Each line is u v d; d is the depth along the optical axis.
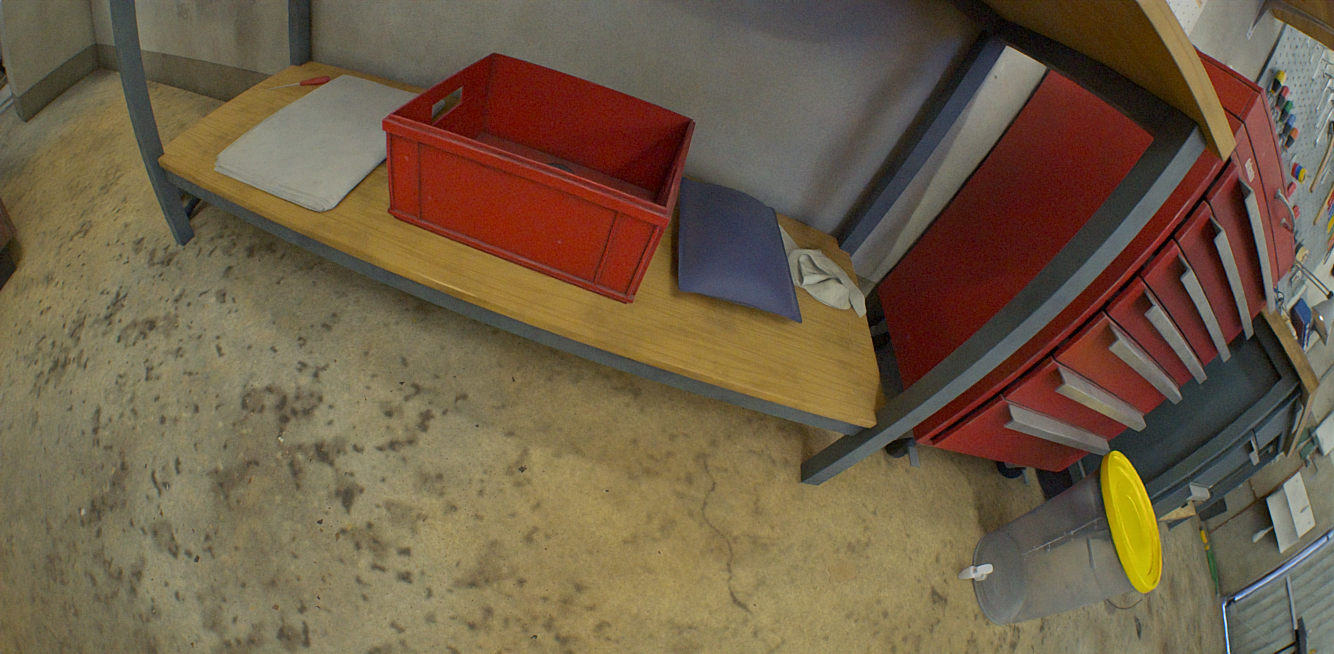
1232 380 0.436
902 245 0.963
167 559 0.234
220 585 0.270
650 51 0.736
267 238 0.640
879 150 0.810
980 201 0.747
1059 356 0.499
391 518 0.467
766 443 0.784
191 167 0.421
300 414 0.491
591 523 0.579
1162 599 0.760
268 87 0.619
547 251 0.549
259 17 0.640
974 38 0.606
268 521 0.371
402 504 0.487
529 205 0.501
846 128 0.791
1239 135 0.204
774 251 0.673
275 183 0.469
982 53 0.579
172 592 0.211
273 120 0.534
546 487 0.592
